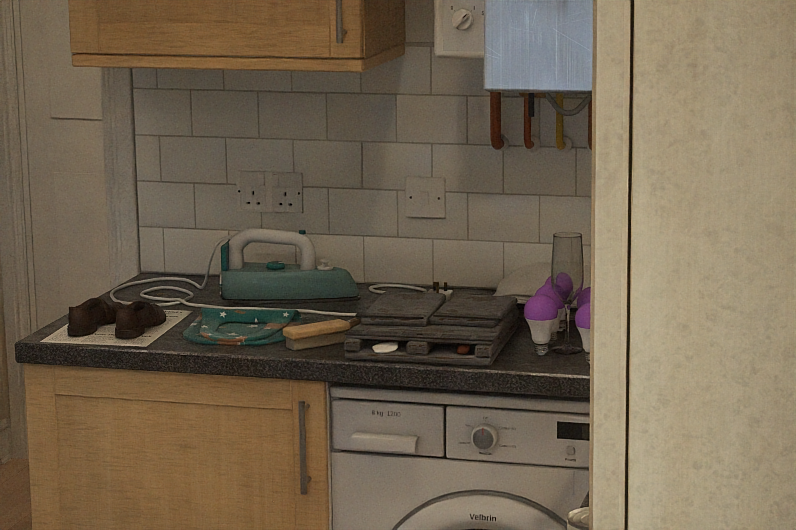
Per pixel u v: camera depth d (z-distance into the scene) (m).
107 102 4.207
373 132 4.076
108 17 3.846
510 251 4.052
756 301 0.941
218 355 3.602
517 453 3.530
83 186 5.739
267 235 3.990
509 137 4.002
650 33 0.928
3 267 5.842
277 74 4.105
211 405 3.653
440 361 3.506
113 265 4.286
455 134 4.030
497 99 3.928
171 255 4.255
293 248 4.177
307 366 3.558
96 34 3.854
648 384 0.964
